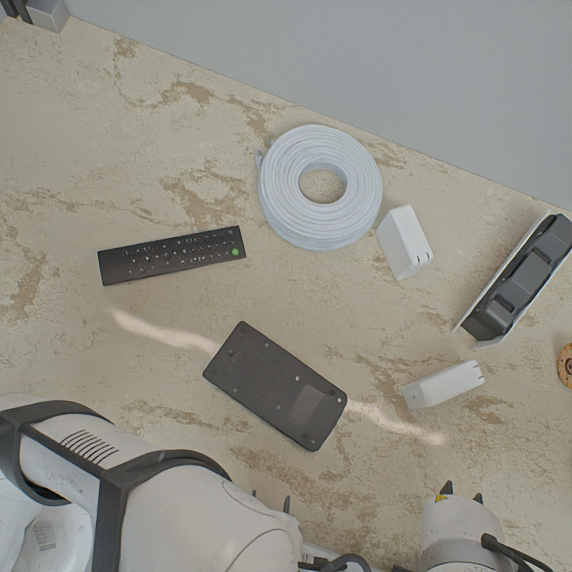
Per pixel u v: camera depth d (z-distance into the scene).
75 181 0.721
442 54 0.616
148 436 0.646
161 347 0.676
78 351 0.662
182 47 0.766
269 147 0.771
